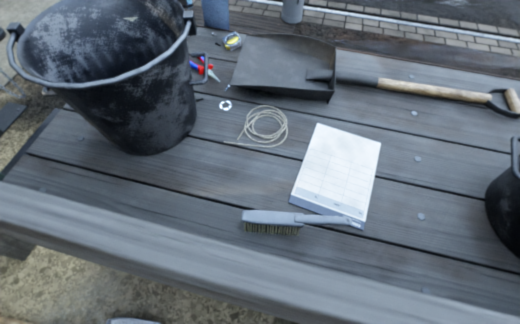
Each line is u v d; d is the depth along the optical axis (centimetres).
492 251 69.4
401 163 83.3
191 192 77.5
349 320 23.0
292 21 251.4
